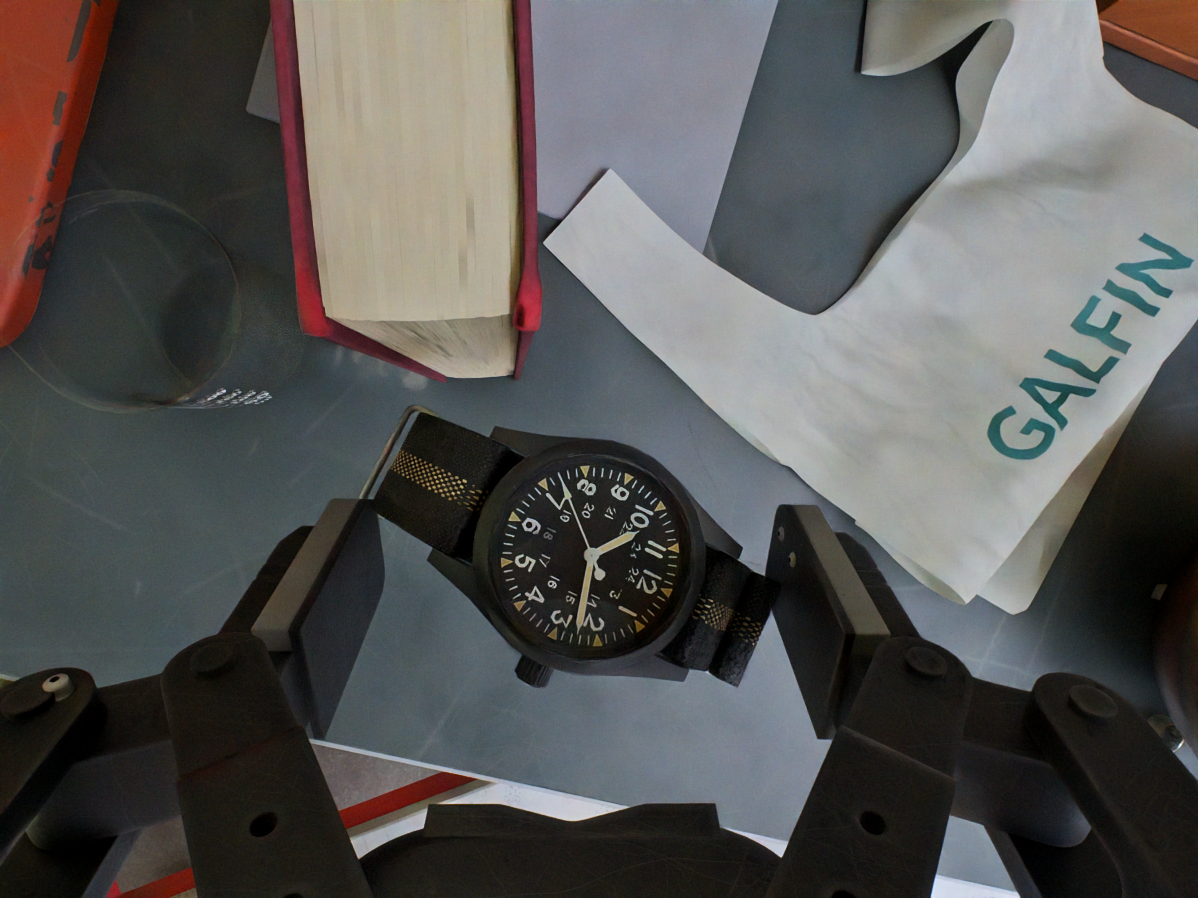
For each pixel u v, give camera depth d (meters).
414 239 0.112
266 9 0.312
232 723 0.080
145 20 0.306
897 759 0.073
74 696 0.083
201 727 0.079
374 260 0.112
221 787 0.067
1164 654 0.344
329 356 0.325
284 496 0.326
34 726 0.079
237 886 0.059
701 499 0.354
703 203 0.340
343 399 0.327
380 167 0.111
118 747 0.082
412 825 0.487
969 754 0.088
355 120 0.110
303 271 0.108
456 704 0.343
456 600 0.340
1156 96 0.373
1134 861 0.071
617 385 0.344
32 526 0.313
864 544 0.367
